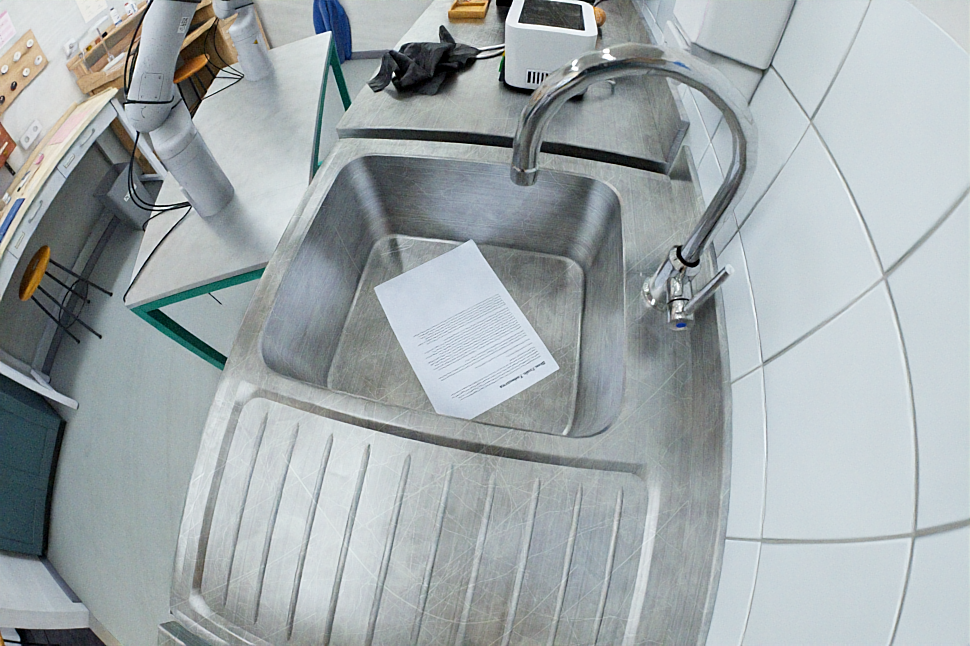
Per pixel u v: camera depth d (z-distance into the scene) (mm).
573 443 365
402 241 744
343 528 335
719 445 295
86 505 1004
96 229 1632
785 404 225
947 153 70
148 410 1262
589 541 321
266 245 621
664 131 554
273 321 460
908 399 103
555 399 587
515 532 331
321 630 277
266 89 910
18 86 718
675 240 479
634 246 476
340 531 333
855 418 145
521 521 336
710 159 412
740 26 228
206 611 269
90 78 1156
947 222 79
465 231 707
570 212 612
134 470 1126
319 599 295
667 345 409
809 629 105
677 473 340
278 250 494
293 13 2128
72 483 1043
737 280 334
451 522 338
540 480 355
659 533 312
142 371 1351
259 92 906
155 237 659
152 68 374
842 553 114
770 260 275
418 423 382
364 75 2346
